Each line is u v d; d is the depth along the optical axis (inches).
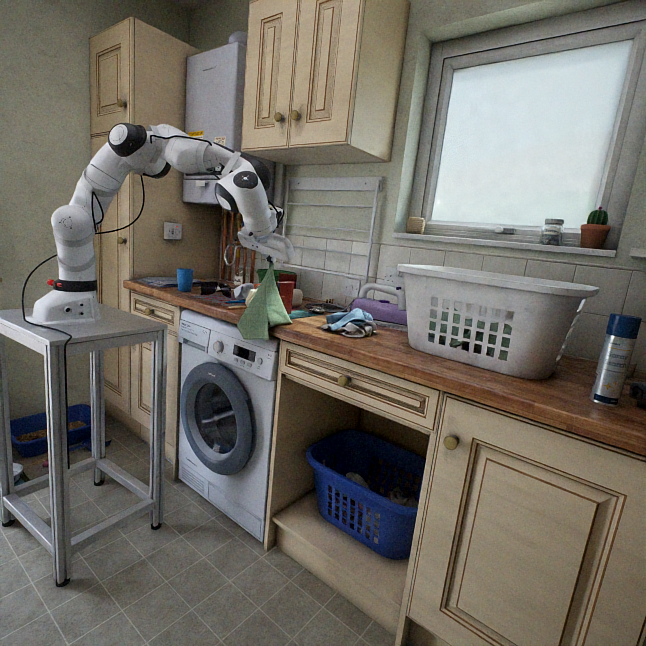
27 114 76.49
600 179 54.55
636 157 51.11
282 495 61.89
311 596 54.89
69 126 82.11
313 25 59.33
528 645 38.34
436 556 43.46
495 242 58.04
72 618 48.54
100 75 79.79
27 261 81.28
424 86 66.50
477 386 37.84
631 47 51.23
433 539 43.48
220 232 94.94
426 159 68.18
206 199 80.37
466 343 45.12
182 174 84.57
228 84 73.11
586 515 34.24
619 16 50.79
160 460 61.92
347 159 68.86
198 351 67.80
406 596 46.56
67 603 50.33
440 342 46.93
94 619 48.69
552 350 40.20
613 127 53.11
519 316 39.79
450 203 67.49
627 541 32.57
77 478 74.19
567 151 56.57
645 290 48.49
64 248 51.77
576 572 35.15
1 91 72.94
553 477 35.85
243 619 50.64
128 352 83.93
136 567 56.57
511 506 38.05
